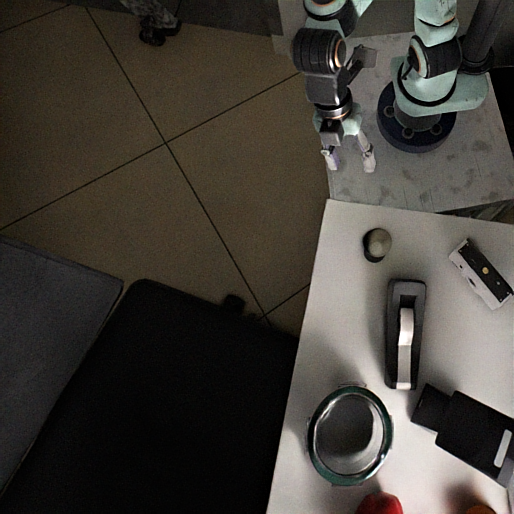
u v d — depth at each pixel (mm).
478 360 919
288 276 1614
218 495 1014
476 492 843
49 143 1679
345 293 934
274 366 1105
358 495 821
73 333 985
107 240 1588
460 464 855
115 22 1876
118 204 1633
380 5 1591
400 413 872
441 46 941
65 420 1026
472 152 1219
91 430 1020
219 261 1605
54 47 1808
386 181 1163
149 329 1106
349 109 662
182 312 1128
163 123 1753
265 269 1614
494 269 924
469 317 946
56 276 889
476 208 1207
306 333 900
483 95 1075
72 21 1855
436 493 835
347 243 968
